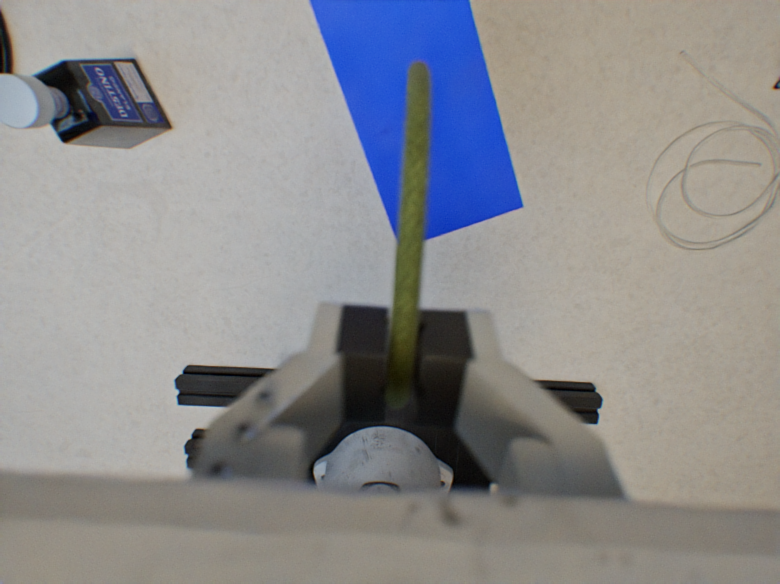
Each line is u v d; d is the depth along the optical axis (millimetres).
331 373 82
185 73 529
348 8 228
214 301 623
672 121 526
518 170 550
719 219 560
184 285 617
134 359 658
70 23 516
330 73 523
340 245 590
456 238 581
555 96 522
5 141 562
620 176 548
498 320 616
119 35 518
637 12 491
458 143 247
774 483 687
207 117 544
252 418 69
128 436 704
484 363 82
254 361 652
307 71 523
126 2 507
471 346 86
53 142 561
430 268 595
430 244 585
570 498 54
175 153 559
